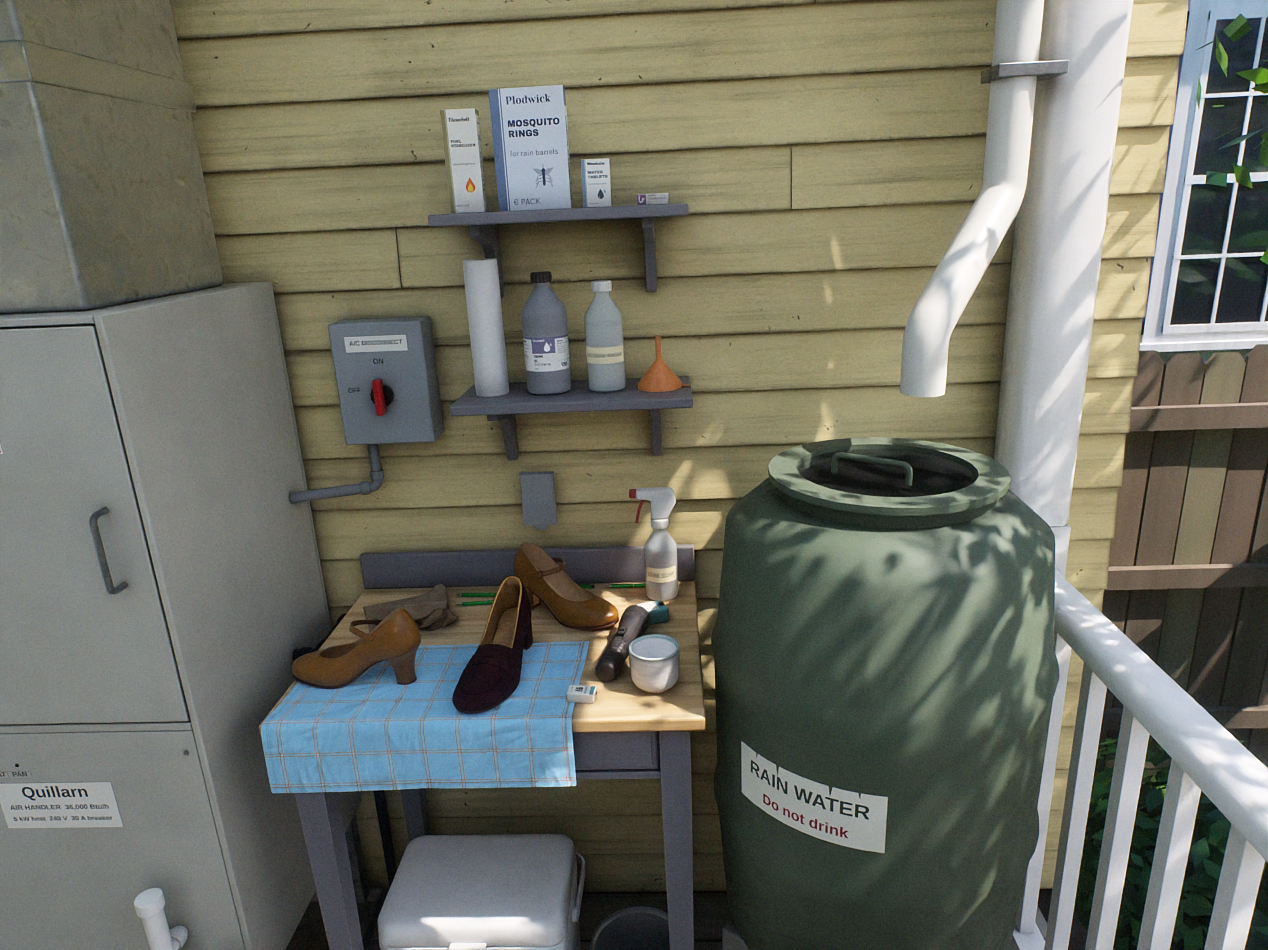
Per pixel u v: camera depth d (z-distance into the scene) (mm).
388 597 1780
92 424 1185
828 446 1472
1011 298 1583
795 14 1483
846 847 1260
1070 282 1484
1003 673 1180
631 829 2038
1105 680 1313
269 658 1577
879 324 1637
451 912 1626
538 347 1531
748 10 1485
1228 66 4895
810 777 1253
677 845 1422
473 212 1483
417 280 1642
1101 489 1734
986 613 1147
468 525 1805
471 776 1354
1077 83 1385
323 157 1578
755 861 1383
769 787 1315
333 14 1502
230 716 1434
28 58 1095
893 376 1668
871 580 1147
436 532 1811
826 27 1486
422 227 1620
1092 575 1786
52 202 1152
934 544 1161
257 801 1516
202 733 1349
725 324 1648
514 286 1648
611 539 1799
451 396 1712
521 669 1475
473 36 1511
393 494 1785
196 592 1344
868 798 1219
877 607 1146
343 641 1603
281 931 1591
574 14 1487
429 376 1638
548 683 1428
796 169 1560
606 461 1751
